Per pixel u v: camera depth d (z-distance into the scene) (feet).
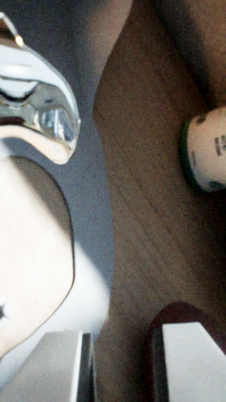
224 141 1.883
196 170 1.954
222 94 2.134
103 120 1.736
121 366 1.656
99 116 1.726
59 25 1.645
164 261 1.856
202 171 1.945
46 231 1.522
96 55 1.684
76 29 1.684
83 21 1.687
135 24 1.907
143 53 1.918
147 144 1.871
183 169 1.982
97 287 1.619
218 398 0.328
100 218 1.663
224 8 1.943
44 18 1.606
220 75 2.092
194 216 2.006
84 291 1.582
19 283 1.439
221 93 2.133
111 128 1.757
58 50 1.629
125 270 1.720
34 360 0.374
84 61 1.681
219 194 2.136
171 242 1.895
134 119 1.841
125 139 1.797
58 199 1.567
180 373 0.351
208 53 2.057
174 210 1.929
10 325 1.403
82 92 1.677
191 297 1.934
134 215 1.781
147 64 1.926
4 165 1.452
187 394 0.333
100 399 1.582
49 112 1.299
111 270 1.667
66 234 1.571
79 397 0.354
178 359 0.364
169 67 2.013
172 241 1.899
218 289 2.052
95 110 1.717
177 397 0.331
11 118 1.254
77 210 1.602
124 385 1.655
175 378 0.347
